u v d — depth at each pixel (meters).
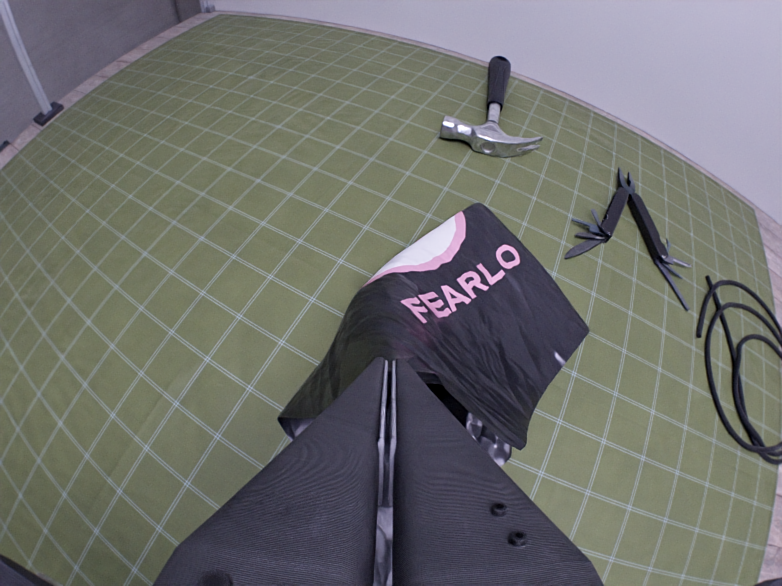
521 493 0.061
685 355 0.324
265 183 0.402
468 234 0.294
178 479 0.239
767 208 0.483
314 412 0.204
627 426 0.284
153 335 0.298
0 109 0.890
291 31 0.642
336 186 0.405
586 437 0.279
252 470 0.251
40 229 0.351
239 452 0.257
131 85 0.533
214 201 0.384
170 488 0.234
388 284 0.232
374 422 0.091
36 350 0.272
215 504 0.233
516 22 0.522
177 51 0.603
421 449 0.076
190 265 0.340
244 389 0.283
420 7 0.575
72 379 0.265
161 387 0.275
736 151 0.460
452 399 0.275
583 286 0.360
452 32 0.591
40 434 0.231
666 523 0.235
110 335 0.293
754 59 0.331
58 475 0.217
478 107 0.514
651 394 0.301
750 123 0.408
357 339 0.182
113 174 0.404
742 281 0.389
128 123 0.465
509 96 0.544
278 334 0.311
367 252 0.361
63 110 0.503
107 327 0.297
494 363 0.229
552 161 0.462
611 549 0.227
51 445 0.229
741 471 0.254
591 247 0.382
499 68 0.542
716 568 0.203
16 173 0.408
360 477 0.066
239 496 0.056
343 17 0.654
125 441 0.246
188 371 0.286
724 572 0.198
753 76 0.351
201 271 0.337
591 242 0.386
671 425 0.284
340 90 0.514
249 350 0.301
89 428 0.245
